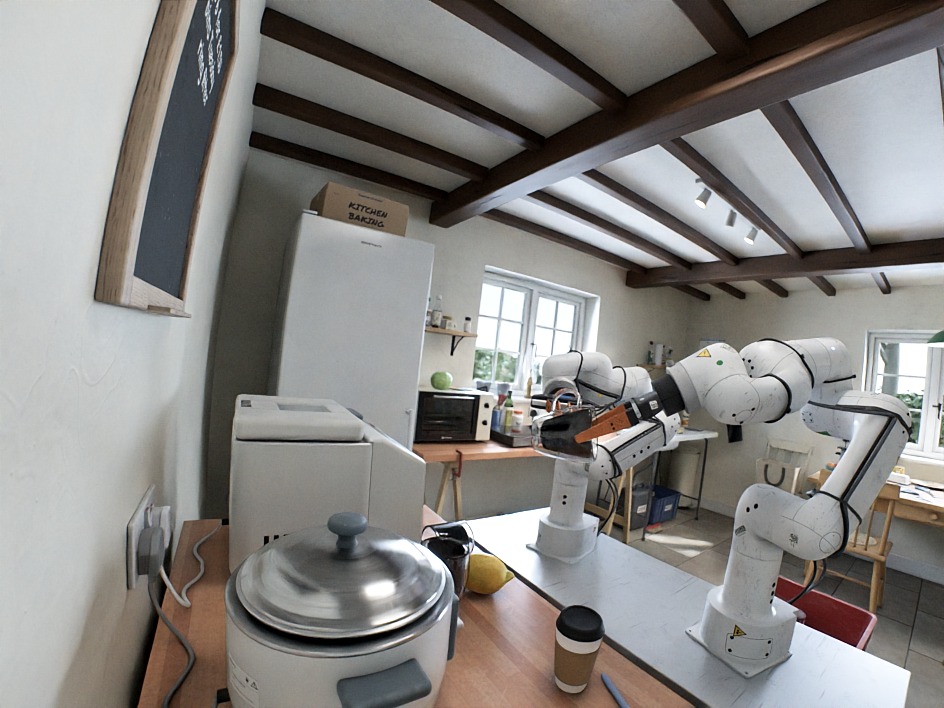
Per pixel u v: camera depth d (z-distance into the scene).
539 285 3.298
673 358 4.267
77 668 0.243
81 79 0.183
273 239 1.985
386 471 0.729
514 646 0.554
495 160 1.880
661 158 1.653
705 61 1.028
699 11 0.820
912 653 1.640
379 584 0.372
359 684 0.302
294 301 1.465
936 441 2.607
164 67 0.271
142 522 0.430
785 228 2.145
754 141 1.394
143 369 0.436
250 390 1.958
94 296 0.260
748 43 0.916
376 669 0.320
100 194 0.241
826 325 3.226
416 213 2.469
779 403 0.502
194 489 1.183
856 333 3.022
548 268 3.137
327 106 1.483
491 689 0.461
